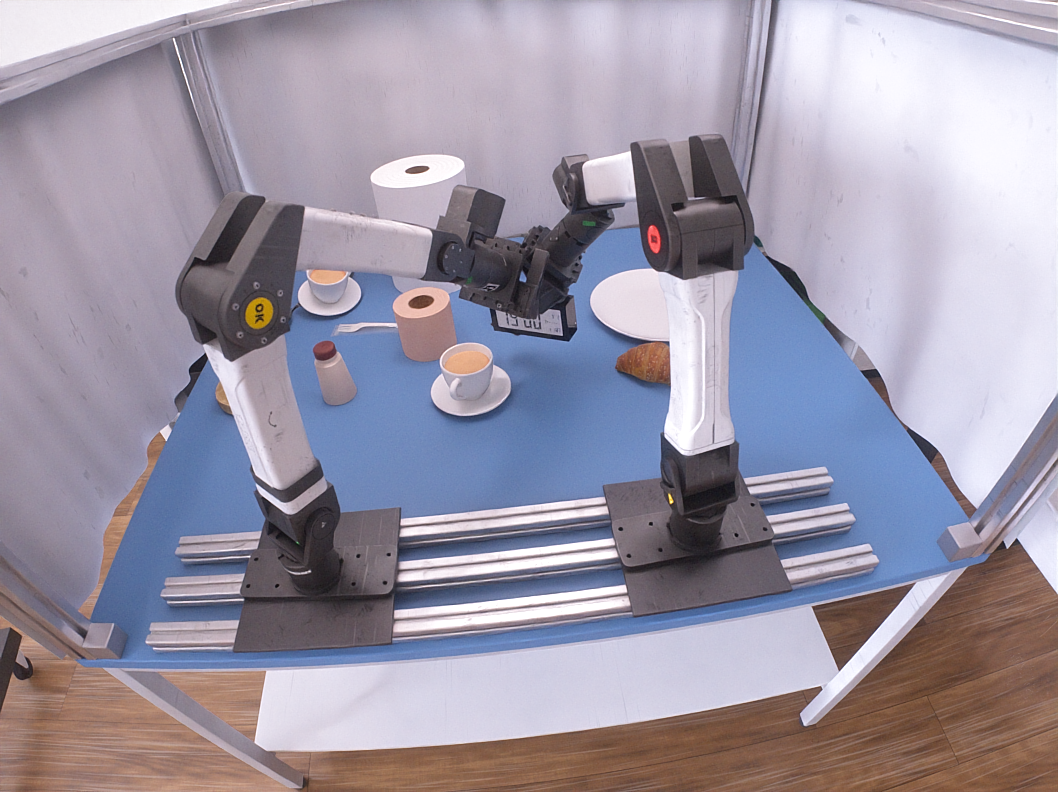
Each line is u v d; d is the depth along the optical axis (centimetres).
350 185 131.2
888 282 91.2
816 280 111.4
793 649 113.4
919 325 81.3
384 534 72.0
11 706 124.0
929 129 73.5
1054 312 55.9
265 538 72.0
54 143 67.8
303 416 95.3
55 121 67.5
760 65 114.4
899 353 88.5
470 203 65.8
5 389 59.3
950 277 72.6
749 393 94.2
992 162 61.3
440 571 68.3
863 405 90.5
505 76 117.7
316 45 108.5
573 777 116.4
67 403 71.0
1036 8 45.3
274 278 43.7
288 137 119.7
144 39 80.9
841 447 83.8
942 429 80.3
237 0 99.1
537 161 131.2
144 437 90.6
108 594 69.0
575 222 77.9
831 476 79.7
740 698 106.7
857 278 99.0
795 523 70.6
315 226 47.2
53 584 63.0
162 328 96.3
